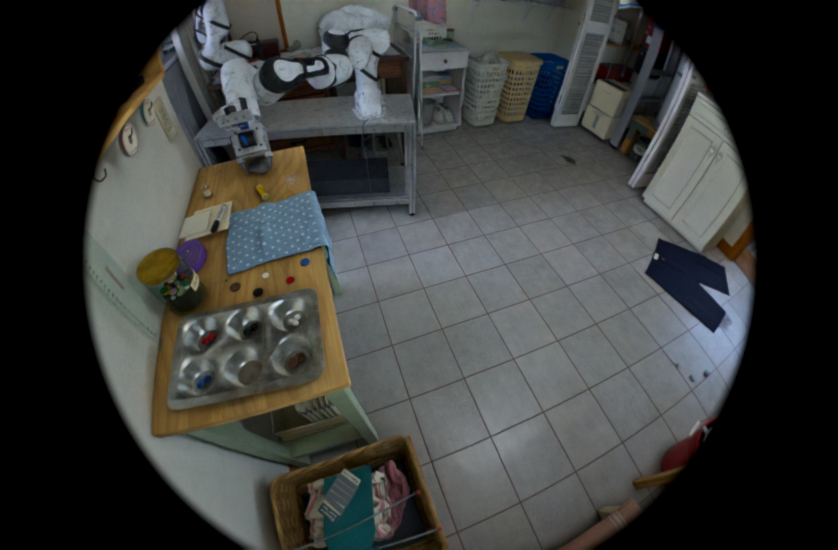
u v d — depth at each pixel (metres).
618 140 2.558
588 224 1.916
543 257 1.717
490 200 2.052
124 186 0.486
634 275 1.639
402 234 1.819
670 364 1.283
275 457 0.781
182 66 1.484
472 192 2.108
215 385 0.428
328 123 1.429
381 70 1.888
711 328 1.394
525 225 1.893
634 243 1.812
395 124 1.450
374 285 1.565
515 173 2.280
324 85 0.977
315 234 0.670
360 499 0.638
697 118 1.485
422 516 0.745
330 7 1.943
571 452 1.060
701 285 1.595
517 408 1.176
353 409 0.654
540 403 1.188
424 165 2.324
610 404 1.176
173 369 0.439
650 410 1.149
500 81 2.492
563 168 2.354
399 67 1.912
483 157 2.422
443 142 2.571
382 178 1.771
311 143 2.083
